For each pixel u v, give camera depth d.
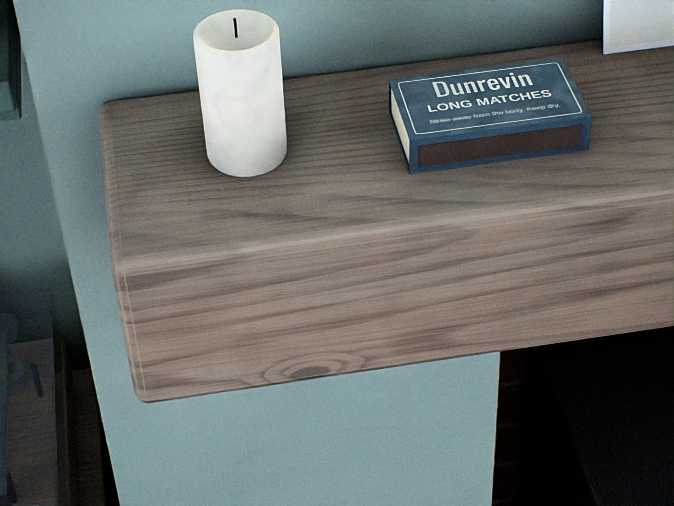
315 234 0.843
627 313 0.923
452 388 1.201
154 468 1.205
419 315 0.893
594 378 1.538
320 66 0.969
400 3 0.947
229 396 1.163
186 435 1.185
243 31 0.849
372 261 0.857
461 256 0.866
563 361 1.558
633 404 1.509
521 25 0.975
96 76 0.945
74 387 1.583
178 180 0.884
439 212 0.852
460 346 0.917
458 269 0.873
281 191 0.872
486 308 0.899
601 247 0.881
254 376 0.904
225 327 0.872
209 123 0.868
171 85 0.959
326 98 0.942
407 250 0.856
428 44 0.972
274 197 0.868
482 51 0.983
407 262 0.862
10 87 1.113
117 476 1.204
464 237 0.856
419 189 0.869
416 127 0.872
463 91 0.898
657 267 0.900
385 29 0.958
